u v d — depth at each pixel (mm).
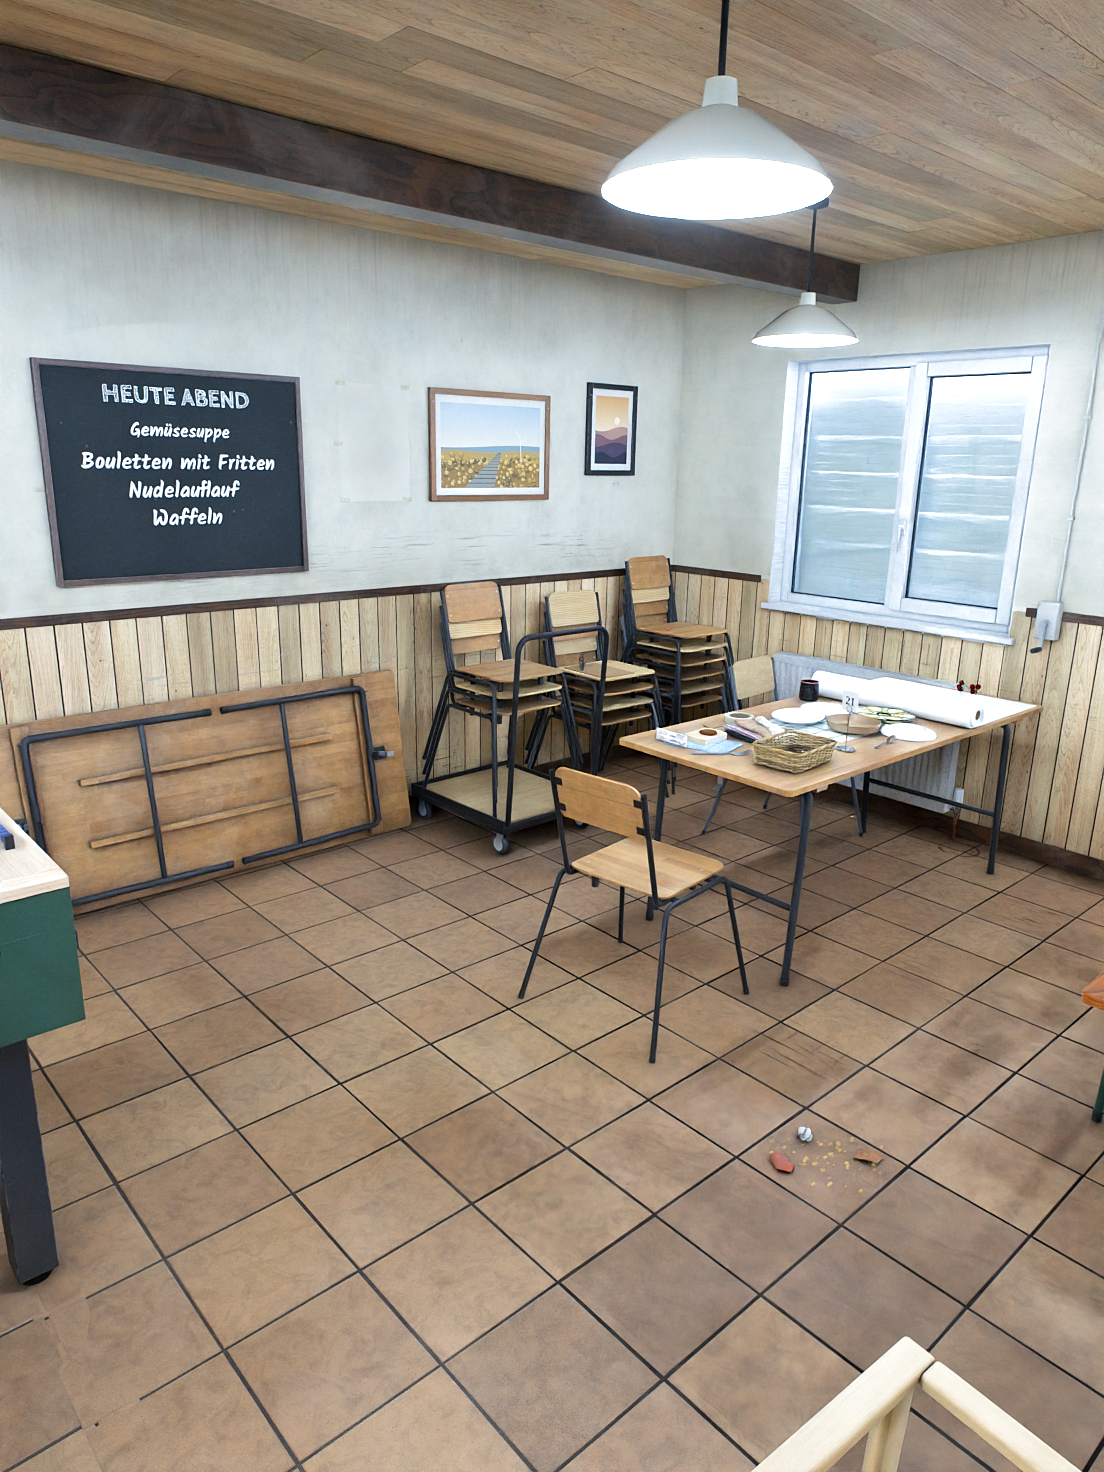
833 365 4902
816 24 2093
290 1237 2234
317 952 3509
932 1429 1821
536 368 4814
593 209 3505
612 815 2887
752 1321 2041
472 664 4946
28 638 3564
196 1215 2291
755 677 4658
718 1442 1787
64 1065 2839
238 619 4077
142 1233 2237
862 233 3983
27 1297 2062
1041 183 3232
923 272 4397
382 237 4135
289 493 4086
